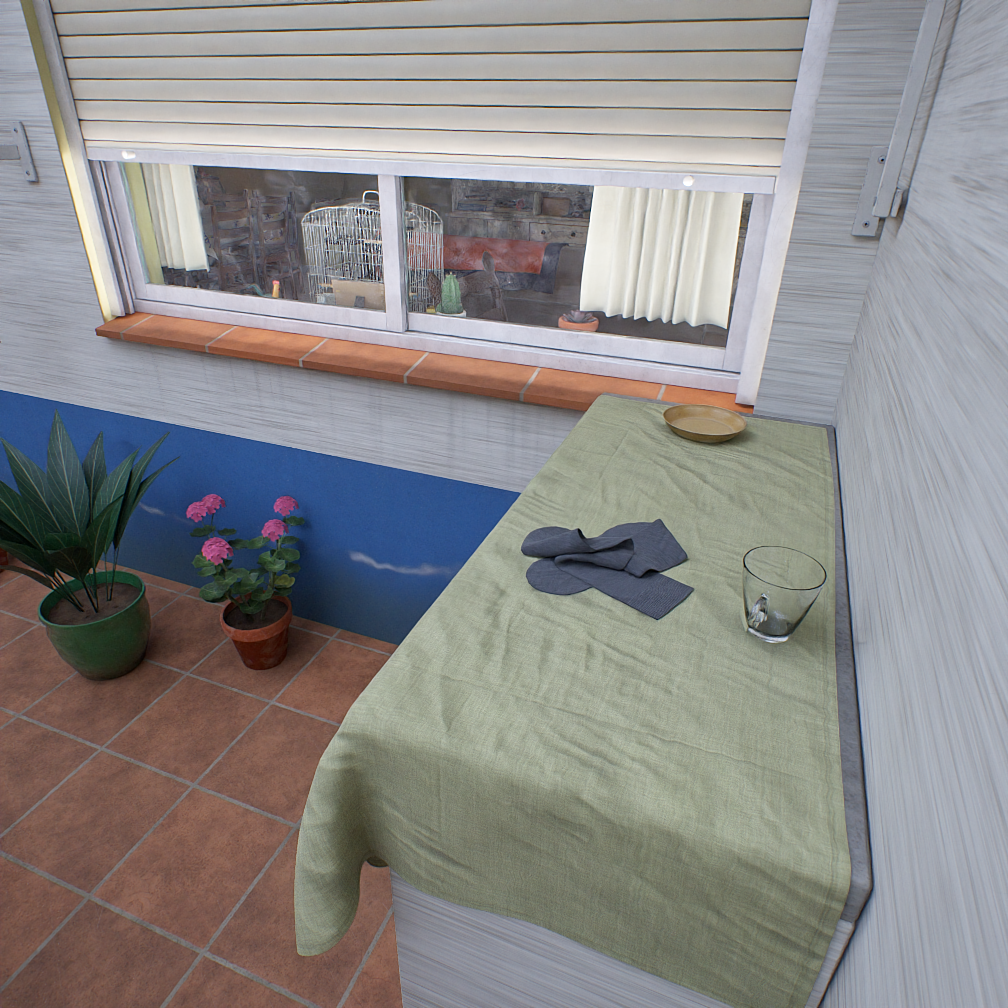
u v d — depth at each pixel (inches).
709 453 45.91
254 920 55.45
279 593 76.27
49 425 90.44
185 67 63.28
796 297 51.68
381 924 55.38
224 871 59.00
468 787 24.03
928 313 28.48
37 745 70.35
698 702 25.96
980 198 24.12
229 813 63.93
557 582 32.44
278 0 57.69
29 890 57.21
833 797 22.37
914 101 37.56
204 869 59.12
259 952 53.33
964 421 20.73
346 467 75.16
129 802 64.74
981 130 25.96
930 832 16.74
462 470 69.76
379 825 27.61
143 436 84.79
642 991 26.16
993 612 15.71
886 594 25.80
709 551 35.26
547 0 50.75
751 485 41.86
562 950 26.88
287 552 75.24
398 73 56.79
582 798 22.43
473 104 55.87
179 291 77.57
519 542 35.54
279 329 74.53
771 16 46.50
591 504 39.38
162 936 54.22
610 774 22.88
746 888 21.30
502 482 68.66
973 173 25.83
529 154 55.98
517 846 24.59
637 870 22.81
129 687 77.75
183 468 84.75
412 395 67.92
